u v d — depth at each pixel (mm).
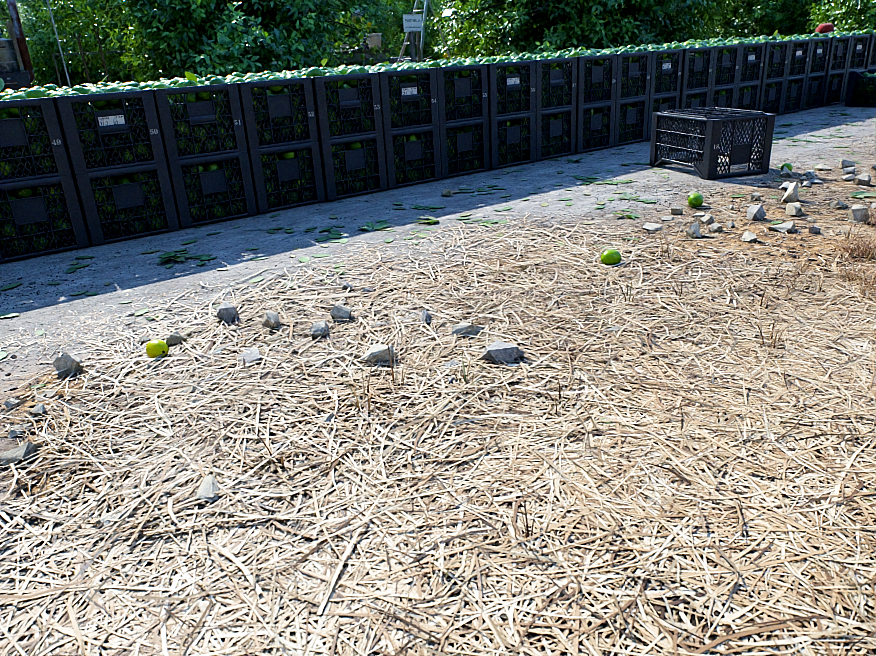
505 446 1235
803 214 2674
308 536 1021
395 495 1095
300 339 1750
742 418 1276
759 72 5462
